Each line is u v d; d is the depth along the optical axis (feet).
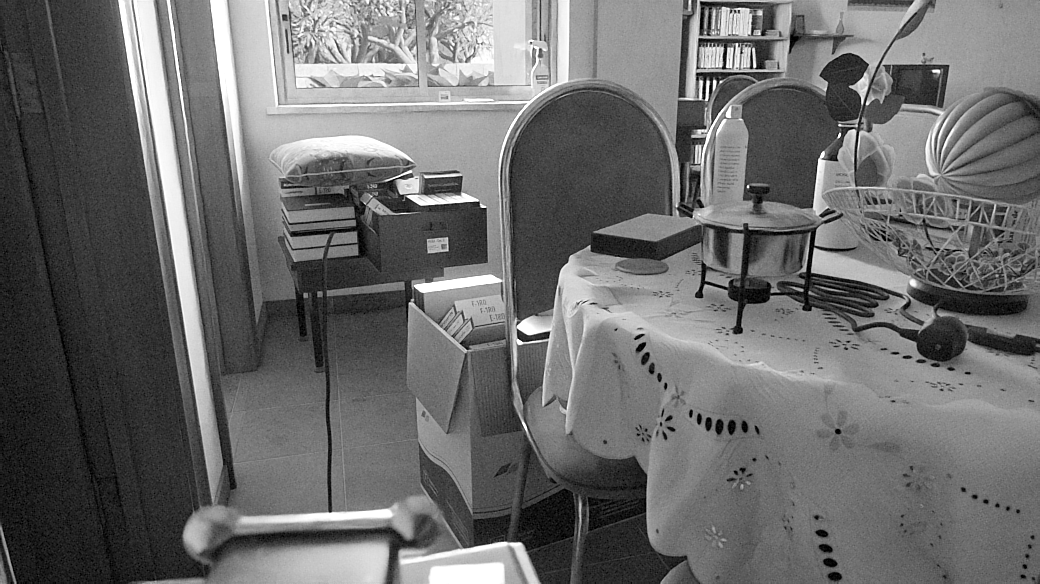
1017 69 20.890
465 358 4.534
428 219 7.412
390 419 7.242
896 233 2.733
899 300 2.930
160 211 4.255
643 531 5.451
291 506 5.786
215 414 5.785
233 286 8.084
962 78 20.454
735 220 2.531
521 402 4.505
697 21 16.945
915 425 1.922
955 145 2.652
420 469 5.937
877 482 2.009
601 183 4.503
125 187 4.041
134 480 4.490
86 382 4.283
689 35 17.326
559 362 3.372
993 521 1.847
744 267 2.509
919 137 12.989
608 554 5.192
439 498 5.544
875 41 19.349
